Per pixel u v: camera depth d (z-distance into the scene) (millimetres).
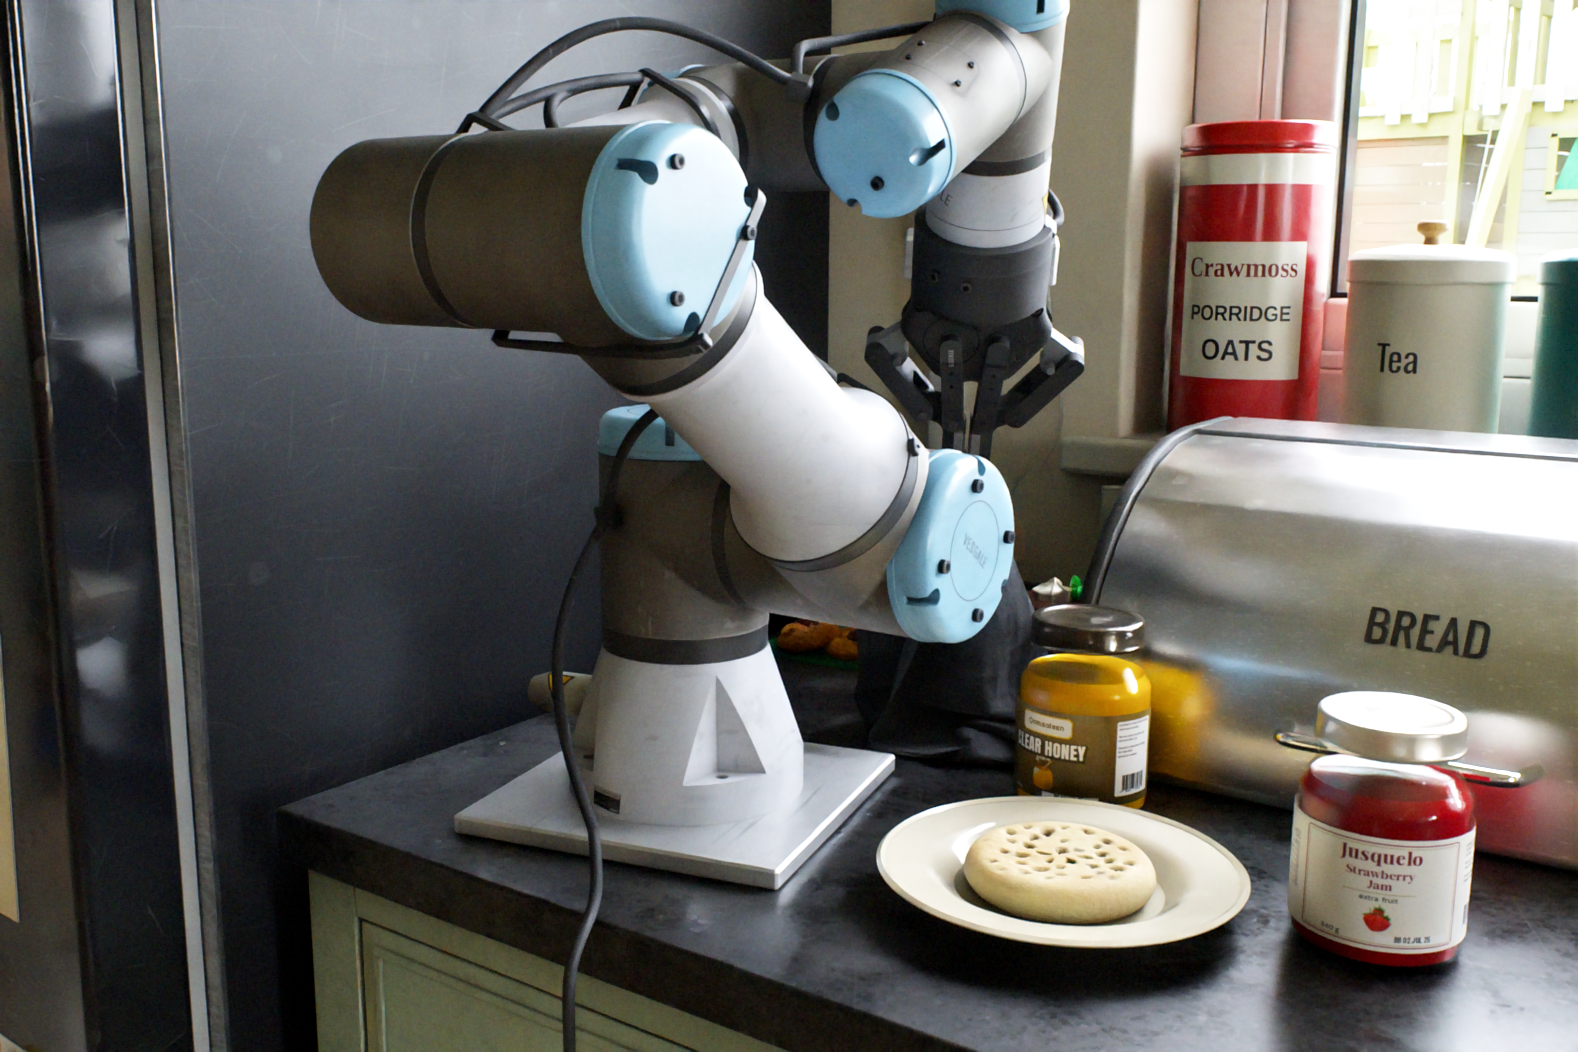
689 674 777
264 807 872
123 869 803
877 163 671
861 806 830
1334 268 1213
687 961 660
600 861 717
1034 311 824
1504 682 758
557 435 1034
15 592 778
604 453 779
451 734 985
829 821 783
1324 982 633
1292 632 822
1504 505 819
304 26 836
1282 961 652
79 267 747
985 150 757
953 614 695
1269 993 624
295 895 897
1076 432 1204
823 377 636
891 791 853
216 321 812
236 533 836
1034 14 714
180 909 835
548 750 921
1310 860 653
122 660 789
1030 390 872
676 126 518
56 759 779
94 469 765
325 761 904
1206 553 869
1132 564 888
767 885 722
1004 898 678
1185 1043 585
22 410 747
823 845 776
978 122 686
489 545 993
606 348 553
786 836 760
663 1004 701
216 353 814
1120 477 1188
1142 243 1176
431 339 934
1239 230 1106
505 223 531
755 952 660
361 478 902
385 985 827
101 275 756
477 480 978
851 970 643
